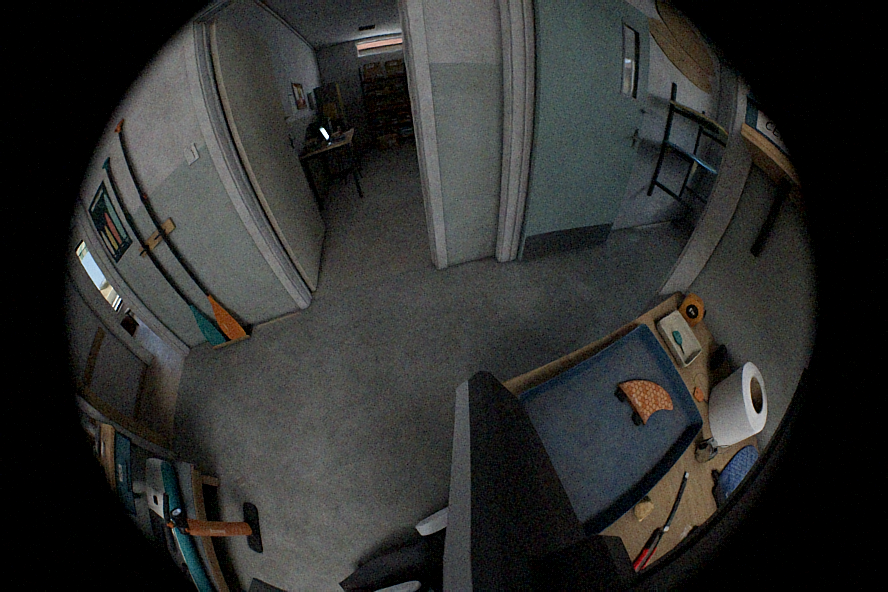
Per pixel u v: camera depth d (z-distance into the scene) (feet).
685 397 0.793
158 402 3.144
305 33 4.909
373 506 2.523
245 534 1.554
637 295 4.519
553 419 0.968
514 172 3.759
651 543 0.352
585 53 1.813
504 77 2.498
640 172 4.581
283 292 4.583
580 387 1.047
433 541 1.770
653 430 0.794
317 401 3.655
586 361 1.036
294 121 6.023
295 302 4.909
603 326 4.132
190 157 1.740
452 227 4.746
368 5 3.994
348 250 6.336
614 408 0.936
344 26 5.750
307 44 6.293
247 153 2.613
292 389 3.800
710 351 0.963
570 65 2.054
